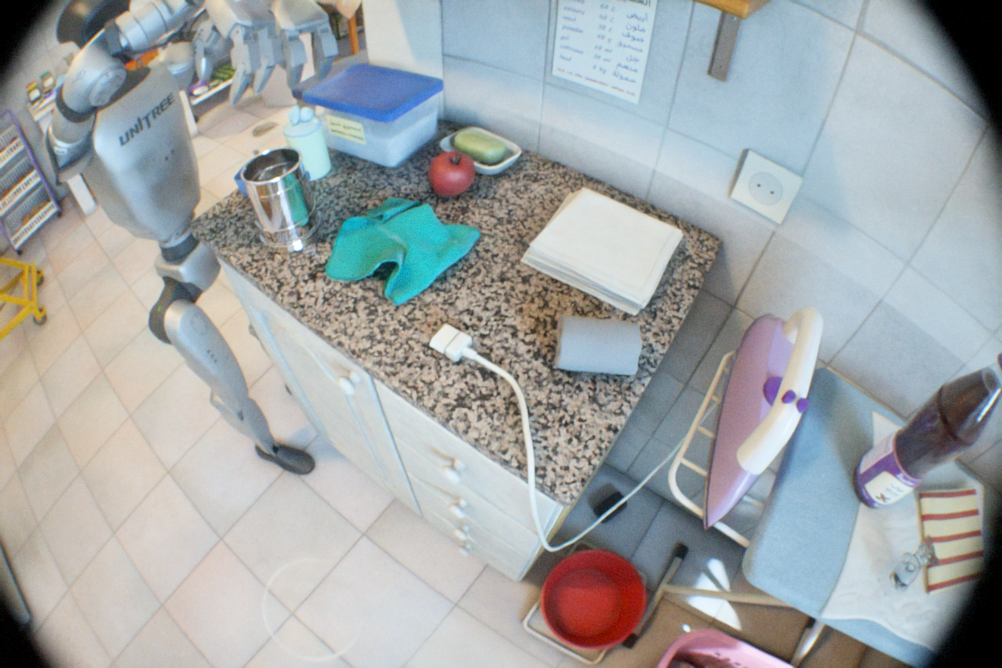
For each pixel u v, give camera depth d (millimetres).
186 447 1372
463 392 522
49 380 1483
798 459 489
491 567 1209
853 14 333
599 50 587
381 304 591
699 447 1059
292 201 595
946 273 436
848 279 566
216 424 1429
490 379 532
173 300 817
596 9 541
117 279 1823
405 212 647
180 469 1324
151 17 382
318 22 593
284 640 1050
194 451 1366
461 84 780
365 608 1127
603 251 622
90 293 1774
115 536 1156
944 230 408
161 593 1075
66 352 1572
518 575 1007
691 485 1185
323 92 719
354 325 572
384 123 741
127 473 1293
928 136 357
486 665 1045
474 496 728
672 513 1290
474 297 599
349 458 1265
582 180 748
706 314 799
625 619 1066
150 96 574
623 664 1036
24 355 1551
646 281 592
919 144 373
